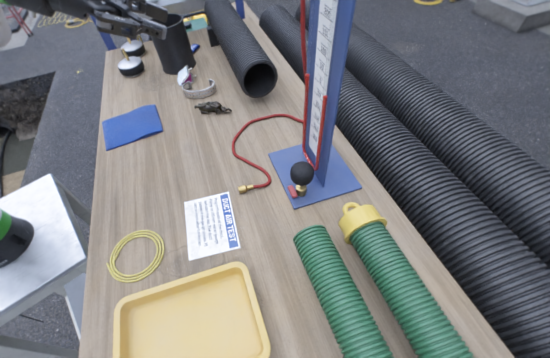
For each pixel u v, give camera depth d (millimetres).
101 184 681
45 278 675
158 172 685
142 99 891
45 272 685
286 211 577
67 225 766
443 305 440
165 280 514
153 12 493
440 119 802
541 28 2521
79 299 1097
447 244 604
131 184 670
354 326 361
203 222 581
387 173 739
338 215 558
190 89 896
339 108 913
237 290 485
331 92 429
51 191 852
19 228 726
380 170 762
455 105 810
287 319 452
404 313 375
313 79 480
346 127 879
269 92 784
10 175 2903
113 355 419
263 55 730
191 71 965
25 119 3268
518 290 506
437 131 807
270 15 1358
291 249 525
